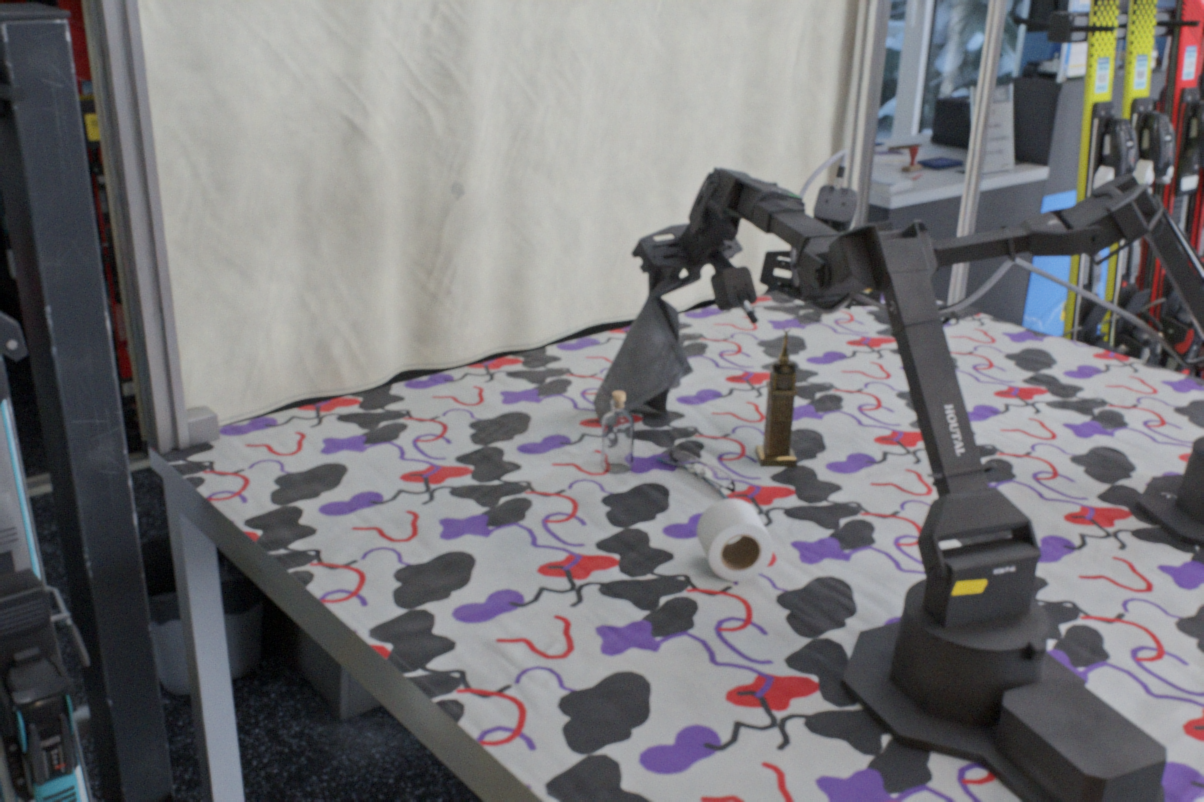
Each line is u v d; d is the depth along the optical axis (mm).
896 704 1038
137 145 1362
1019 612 1043
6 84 1097
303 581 1219
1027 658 998
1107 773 892
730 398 1713
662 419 1635
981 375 1827
